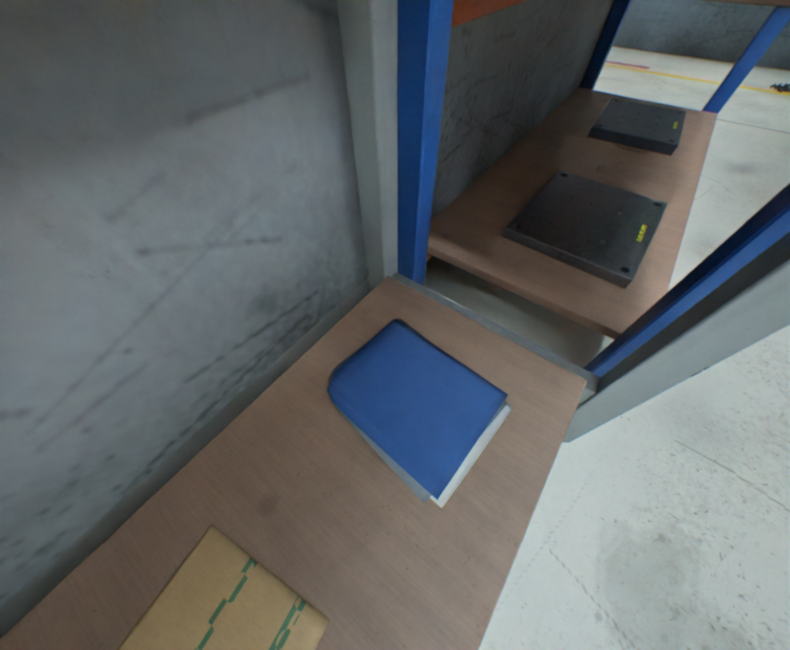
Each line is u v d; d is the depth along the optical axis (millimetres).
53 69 176
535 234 617
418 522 297
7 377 227
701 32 1832
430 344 409
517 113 811
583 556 430
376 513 302
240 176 295
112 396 299
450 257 619
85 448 303
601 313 526
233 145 276
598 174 807
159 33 203
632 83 1628
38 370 241
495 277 583
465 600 263
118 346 281
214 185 279
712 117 1027
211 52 230
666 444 520
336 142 369
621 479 488
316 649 246
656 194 748
